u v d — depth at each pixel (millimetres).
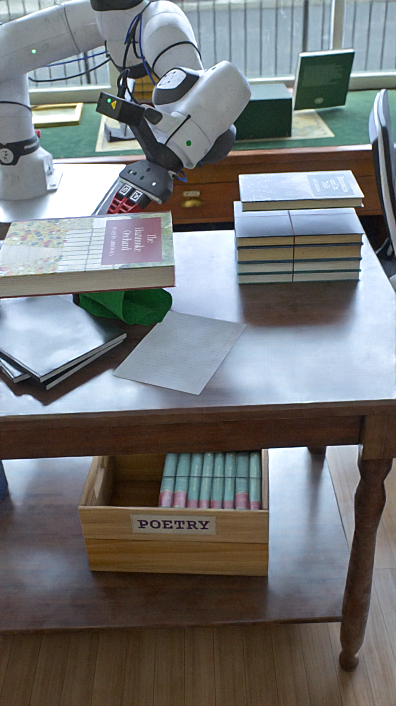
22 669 1499
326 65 2645
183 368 1088
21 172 1723
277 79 3027
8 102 1643
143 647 1530
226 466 1538
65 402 1028
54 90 3036
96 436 1110
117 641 1545
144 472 1676
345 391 1022
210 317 1215
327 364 1081
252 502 1443
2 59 1522
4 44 1524
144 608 1406
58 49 1572
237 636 1543
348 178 1323
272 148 2425
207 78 1164
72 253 968
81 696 1443
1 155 1696
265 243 1268
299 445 1127
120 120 1059
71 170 1918
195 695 1434
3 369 1079
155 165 1170
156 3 1436
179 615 1389
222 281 1324
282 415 1009
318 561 1485
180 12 1412
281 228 1282
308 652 1504
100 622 1383
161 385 1053
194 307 1246
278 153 2387
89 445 1120
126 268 924
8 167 1713
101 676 1478
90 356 1095
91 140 2593
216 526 1384
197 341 1151
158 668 1487
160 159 1150
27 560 1520
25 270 930
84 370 1095
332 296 1258
